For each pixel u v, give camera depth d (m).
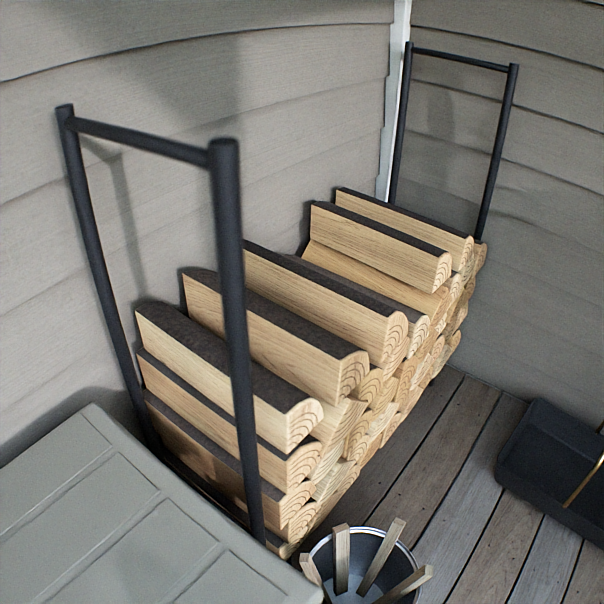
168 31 0.603
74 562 0.501
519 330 1.356
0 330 0.592
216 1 0.645
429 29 1.066
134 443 0.661
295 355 0.718
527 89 0.988
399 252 0.960
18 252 0.570
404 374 0.958
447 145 1.217
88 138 0.586
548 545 1.050
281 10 0.762
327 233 1.076
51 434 0.657
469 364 1.543
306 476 0.787
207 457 0.784
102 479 0.604
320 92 0.982
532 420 1.347
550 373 1.341
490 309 1.393
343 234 1.044
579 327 1.209
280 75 0.846
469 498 1.183
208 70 0.707
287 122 0.933
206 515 0.576
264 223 1.011
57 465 0.614
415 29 1.089
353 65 1.024
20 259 0.576
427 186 1.326
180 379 0.754
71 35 0.490
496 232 1.251
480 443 1.330
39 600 0.455
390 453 1.308
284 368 0.756
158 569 0.509
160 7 0.574
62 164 0.569
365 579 0.937
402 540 1.092
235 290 0.423
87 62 0.536
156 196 0.738
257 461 0.615
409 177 1.338
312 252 1.128
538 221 1.146
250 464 0.603
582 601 0.911
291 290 0.854
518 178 1.131
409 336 0.908
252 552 0.538
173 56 0.642
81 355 0.731
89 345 0.739
